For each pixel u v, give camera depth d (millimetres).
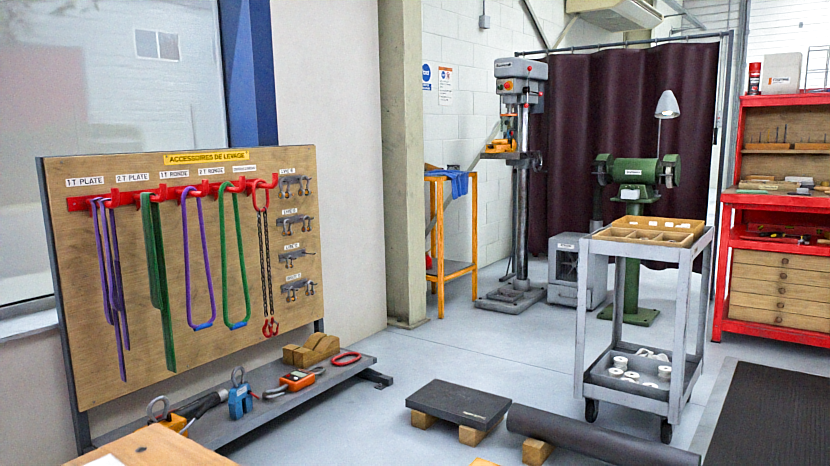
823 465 2098
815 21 10033
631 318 3707
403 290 3776
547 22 5981
